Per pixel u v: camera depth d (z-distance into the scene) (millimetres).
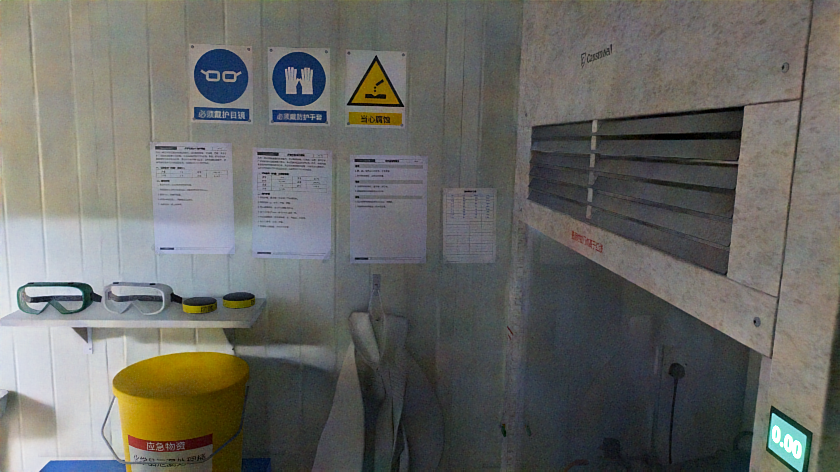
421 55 1625
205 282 1674
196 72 1589
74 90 1577
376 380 1701
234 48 1587
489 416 1792
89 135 1596
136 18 1561
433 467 1795
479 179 1686
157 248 1651
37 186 1606
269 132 1627
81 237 1634
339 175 1657
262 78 1606
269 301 1695
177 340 1693
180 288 1672
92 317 1469
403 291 1718
